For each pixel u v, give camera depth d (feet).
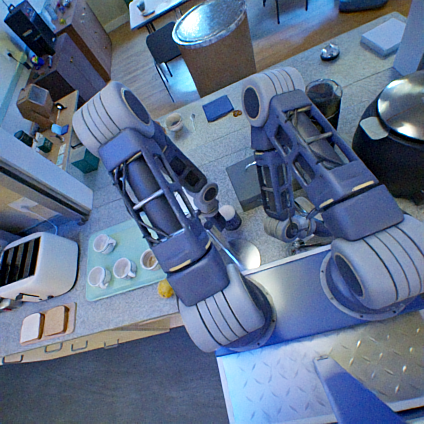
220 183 3.440
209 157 3.724
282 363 1.659
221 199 3.319
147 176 1.201
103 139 1.169
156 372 5.449
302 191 2.957
